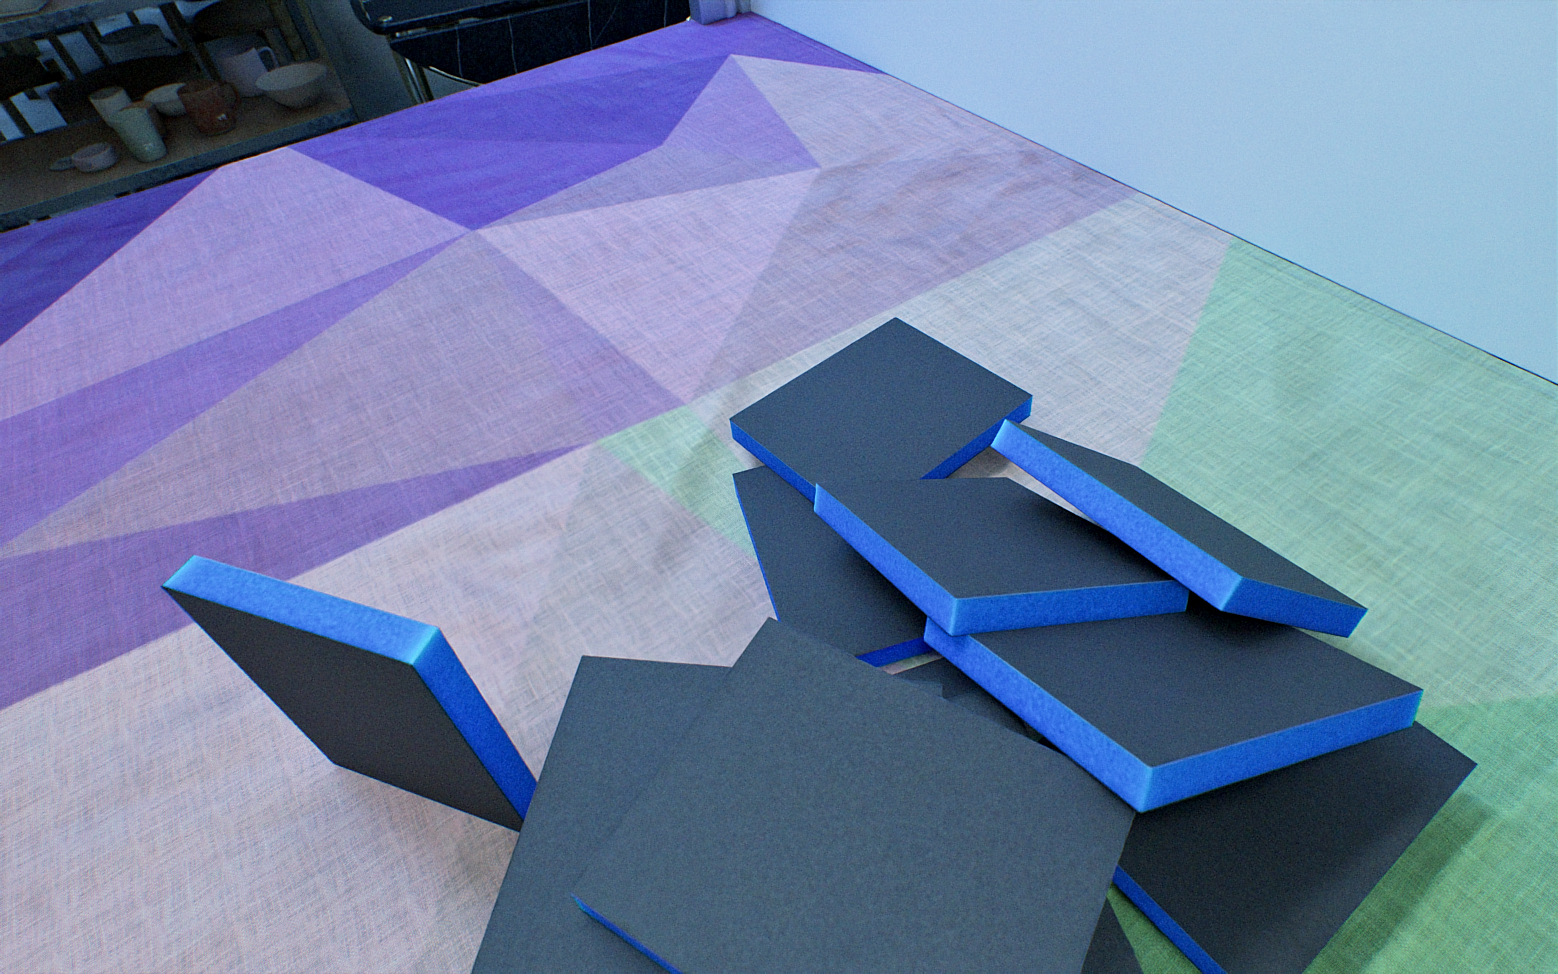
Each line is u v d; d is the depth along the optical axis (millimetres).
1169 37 552
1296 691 265
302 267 649
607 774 267
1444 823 311
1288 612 306
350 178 747
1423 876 300
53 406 554
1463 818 312
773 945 218
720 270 598
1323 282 534
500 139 776
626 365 534
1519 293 452
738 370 521
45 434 534
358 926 317
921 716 257
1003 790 240
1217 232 581
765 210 650
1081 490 334
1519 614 366
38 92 3558
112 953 319
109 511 482
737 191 673
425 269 632
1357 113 479
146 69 2270
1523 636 359
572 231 652
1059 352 508
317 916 321
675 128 761
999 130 709
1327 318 510
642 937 221
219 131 1920
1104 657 276
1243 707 253
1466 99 434
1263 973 261
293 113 1979
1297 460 435
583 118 793
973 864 227
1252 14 503
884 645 365
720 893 227
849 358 478
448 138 787
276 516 468
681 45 899
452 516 457
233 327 600
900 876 226
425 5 1613
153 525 471
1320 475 427
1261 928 269
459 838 337
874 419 442
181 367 572
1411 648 359
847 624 374
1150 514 310
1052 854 227
